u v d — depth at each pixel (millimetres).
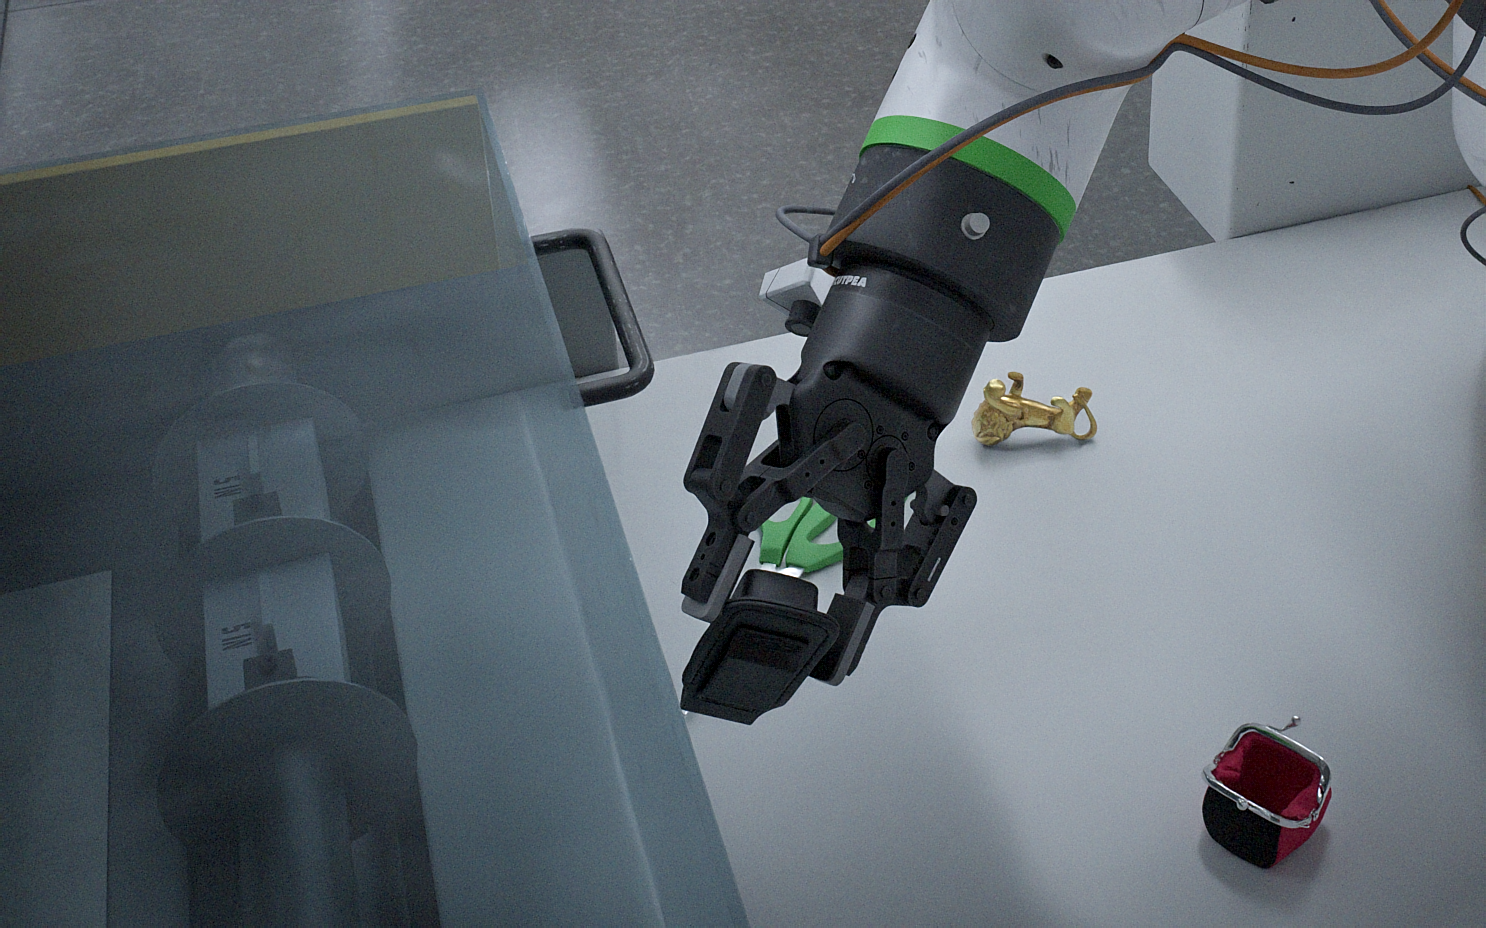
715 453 852
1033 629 1190
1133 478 1309
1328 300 1483
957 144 811
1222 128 1536
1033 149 895
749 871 1039
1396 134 1571
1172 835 1056
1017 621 1196
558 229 3372
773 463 874
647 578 1232
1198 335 1447
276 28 4044
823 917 1014
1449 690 1143
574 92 3792
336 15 4092
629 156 3581
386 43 3980
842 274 898
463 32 4018
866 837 1057
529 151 3601
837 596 884
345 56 3933
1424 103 876
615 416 1373
